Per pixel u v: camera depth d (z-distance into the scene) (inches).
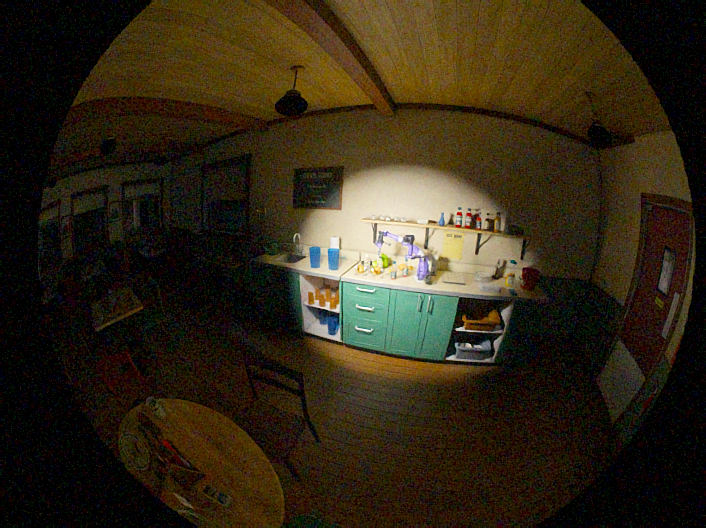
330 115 96.31
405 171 92.66
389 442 47.07
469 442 42.50
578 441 19.26
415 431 50.85
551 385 55.17
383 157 94.03
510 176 79.06
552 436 30.17
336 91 74.80
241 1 14.28
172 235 154.38
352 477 33.72
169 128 73.14
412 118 86.27
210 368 66.25
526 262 83.81
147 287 104.88
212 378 61.29
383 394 68.35
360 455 42.05
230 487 10.42
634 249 35.57
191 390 50.72
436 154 87.12
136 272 99.12
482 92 59.80
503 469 26.97
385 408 61.60
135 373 24.82
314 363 83.25
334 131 97.60
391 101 80.07
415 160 90.35
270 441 30.52
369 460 40.23
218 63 37.08
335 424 53.72
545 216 76.87
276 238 110.17
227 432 21.90
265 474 15.99
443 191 89.75
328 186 103.67
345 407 61.54
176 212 153.52
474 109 76.23
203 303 116.21
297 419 38.79
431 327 79.69
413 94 74.37
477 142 80.40
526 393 56.55
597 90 20.67
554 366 65.66
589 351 55.99
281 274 95.00
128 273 86.94
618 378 25.34
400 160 92.21
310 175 105.21
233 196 127.72
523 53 27.69
